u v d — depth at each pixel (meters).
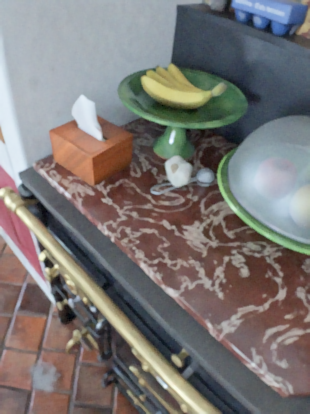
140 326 0.606
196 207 0.649
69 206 0.651
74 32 0.621
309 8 0.630
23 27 0.538
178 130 0.735
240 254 0.569
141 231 0.590
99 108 0.795
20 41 0.552
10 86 0.595
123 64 0.767
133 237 0.578
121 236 0.578
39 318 1.332
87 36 0.649
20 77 0.599
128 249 0.558
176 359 0.503
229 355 0.456
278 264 0.559
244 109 0.650
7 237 1.519
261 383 0.427
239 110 0.650
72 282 0.748
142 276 0.543
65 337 1.284
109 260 0.562
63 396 1.117
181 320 0.491
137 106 0.637
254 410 0.404
